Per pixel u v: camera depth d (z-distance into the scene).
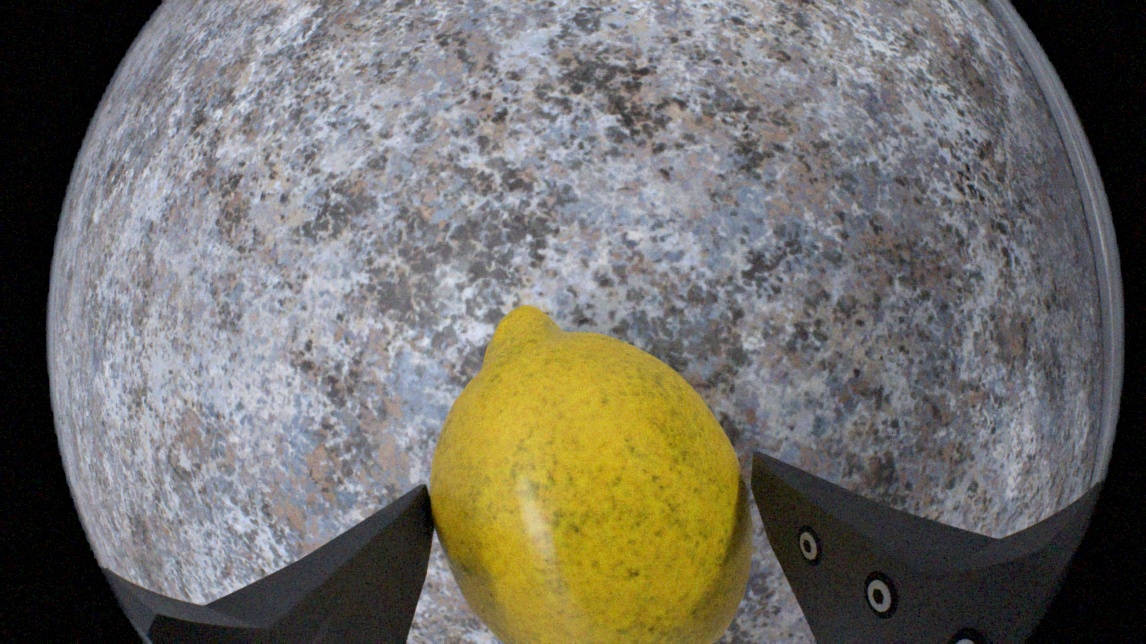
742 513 0.090
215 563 0.149
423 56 0.157
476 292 0.149
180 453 0.153
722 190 0.147
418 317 0.150
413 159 0.154
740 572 0.084
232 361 0.153
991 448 0.135
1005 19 0.138
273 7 0.167
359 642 0.062
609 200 0.149
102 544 0.156
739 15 0.151
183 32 0.176
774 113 0.148
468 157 0.152
